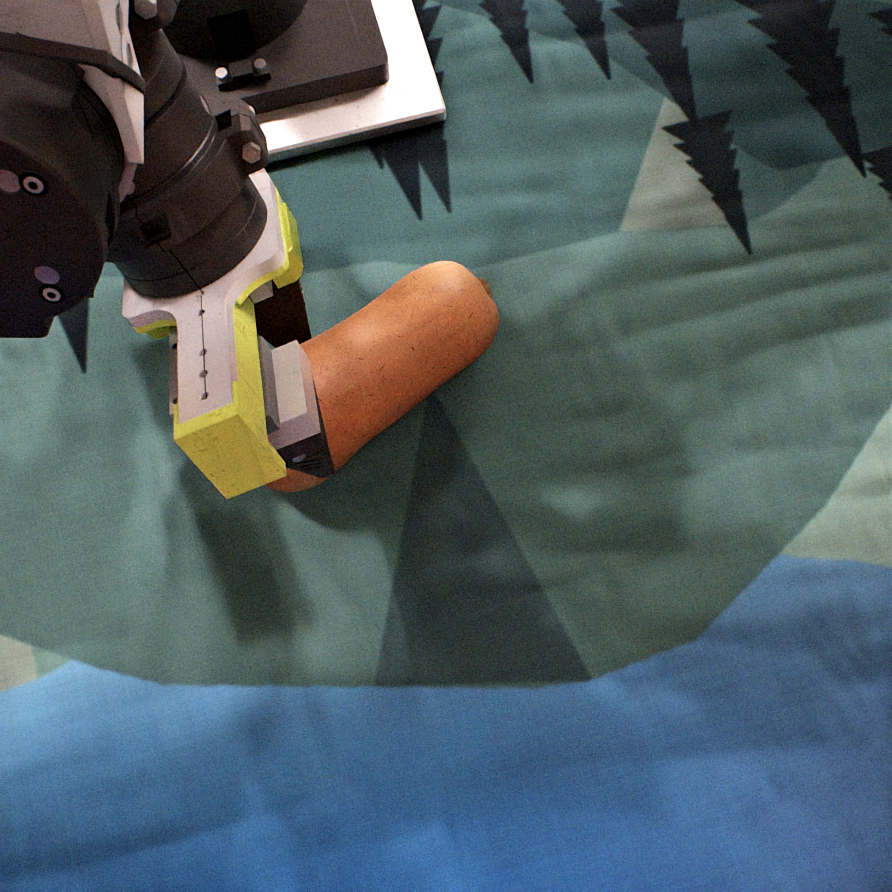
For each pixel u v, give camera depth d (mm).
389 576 424
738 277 462
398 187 475
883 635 417
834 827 396
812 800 399
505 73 492
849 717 408
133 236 298
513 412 444
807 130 483
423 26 500
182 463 438
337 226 469
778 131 483
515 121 485
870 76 492
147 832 396
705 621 419
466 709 409
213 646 416
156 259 310
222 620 419
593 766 403
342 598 421
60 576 424
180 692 411
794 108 487
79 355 451
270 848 394
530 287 461
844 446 440
